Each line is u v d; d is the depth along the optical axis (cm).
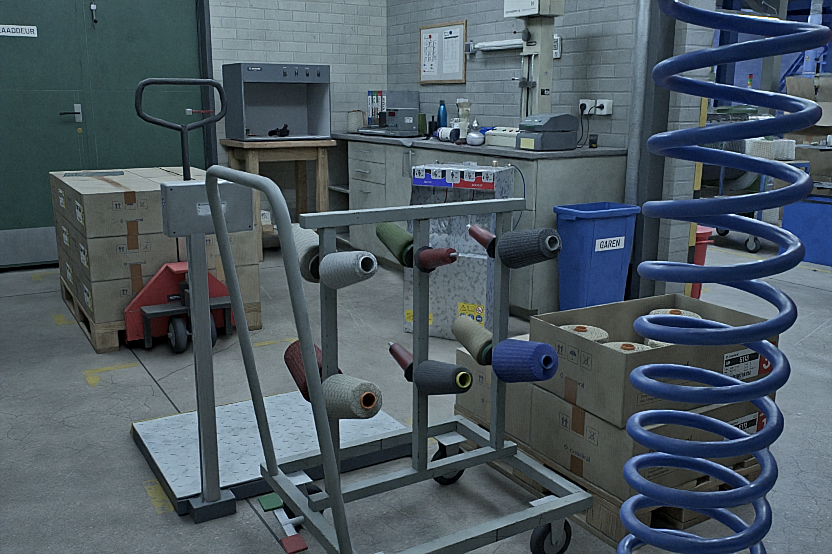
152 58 557.0
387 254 534.2
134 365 344.5
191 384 322.3
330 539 175.5
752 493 37.4
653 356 198.4
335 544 173.6
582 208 405.6
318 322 412.2
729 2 1359.6
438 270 379.4
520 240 189.8
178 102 572.4
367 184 547.6
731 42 1359.6
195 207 200.0
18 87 517.2
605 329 242.4
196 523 216.9
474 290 372.2
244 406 283.7
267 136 567.1
